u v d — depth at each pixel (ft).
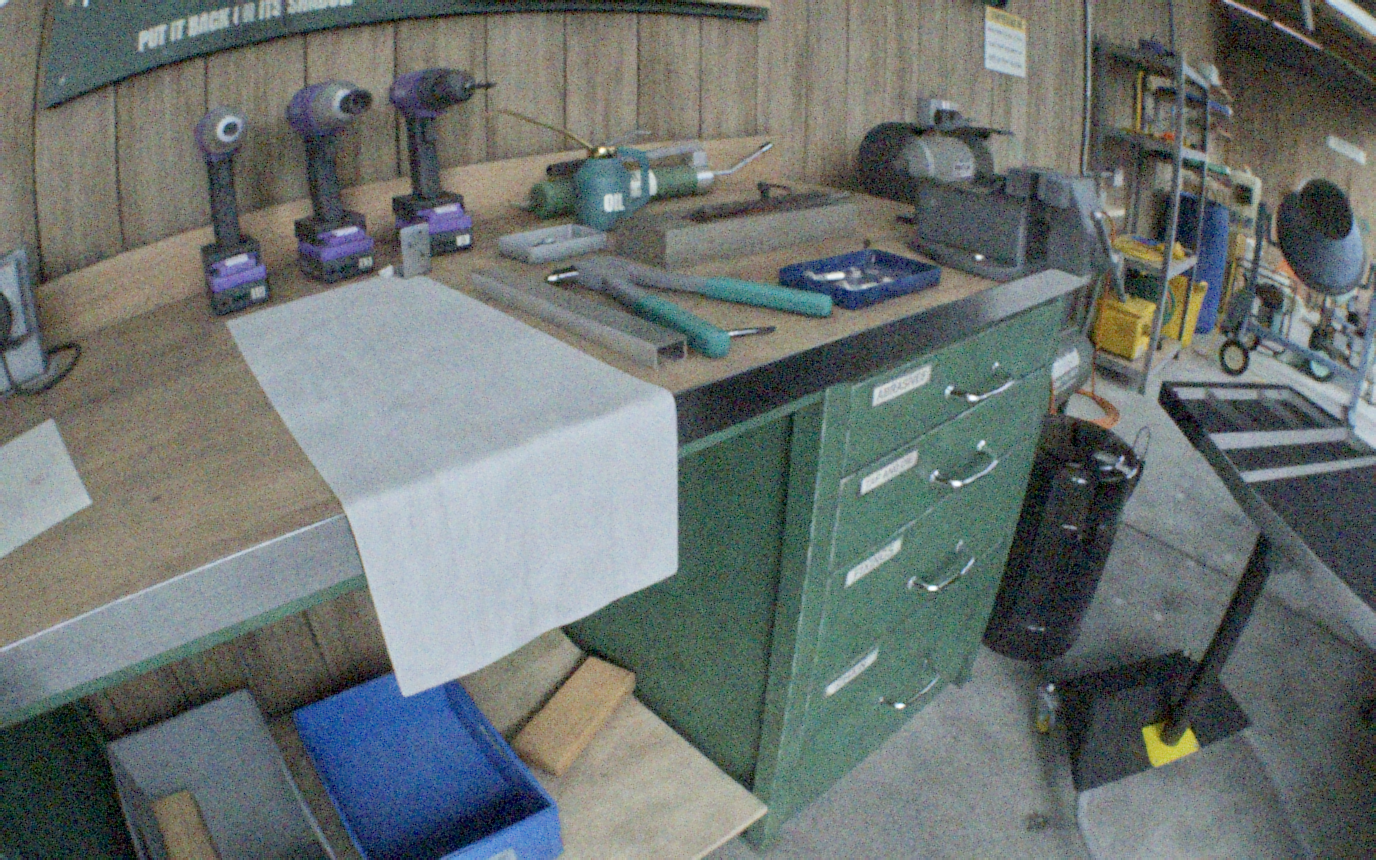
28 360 1.958
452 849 3.124
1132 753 3.611
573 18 3.576
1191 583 5.521
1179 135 7.377
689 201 4.023
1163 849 3.222
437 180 3.037
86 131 2.136
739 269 2.783
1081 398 8.978
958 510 3.491
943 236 3.066
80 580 1.076
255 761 3.376
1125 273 10.867
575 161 3.603
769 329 2.169
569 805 3.451
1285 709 3.948
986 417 3.330
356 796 3.338
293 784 2.770
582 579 1.799
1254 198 9.058
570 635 4.688
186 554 1.192
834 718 3.472
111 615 1.038
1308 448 2.793
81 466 1.462
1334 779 3.100
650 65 4.015
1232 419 3.039
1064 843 3.472
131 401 1.808
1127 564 5.854
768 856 3.657
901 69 5.447
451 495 1.471
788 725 3.157
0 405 1.827
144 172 2.452
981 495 3.635
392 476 1.446
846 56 5.000
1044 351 3.588
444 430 1.636
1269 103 14.735
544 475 1.612
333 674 4.095
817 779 3.693
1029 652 4.882
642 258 2.840
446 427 1.648
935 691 4.512
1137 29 8.954
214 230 2.509
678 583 3.528
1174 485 7.019
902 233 3.475
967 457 3.336
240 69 2.570
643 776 3.639
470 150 3.542
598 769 3.673
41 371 2.020
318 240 2.715
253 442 1.586
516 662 4.331
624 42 3.841
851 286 2.451
